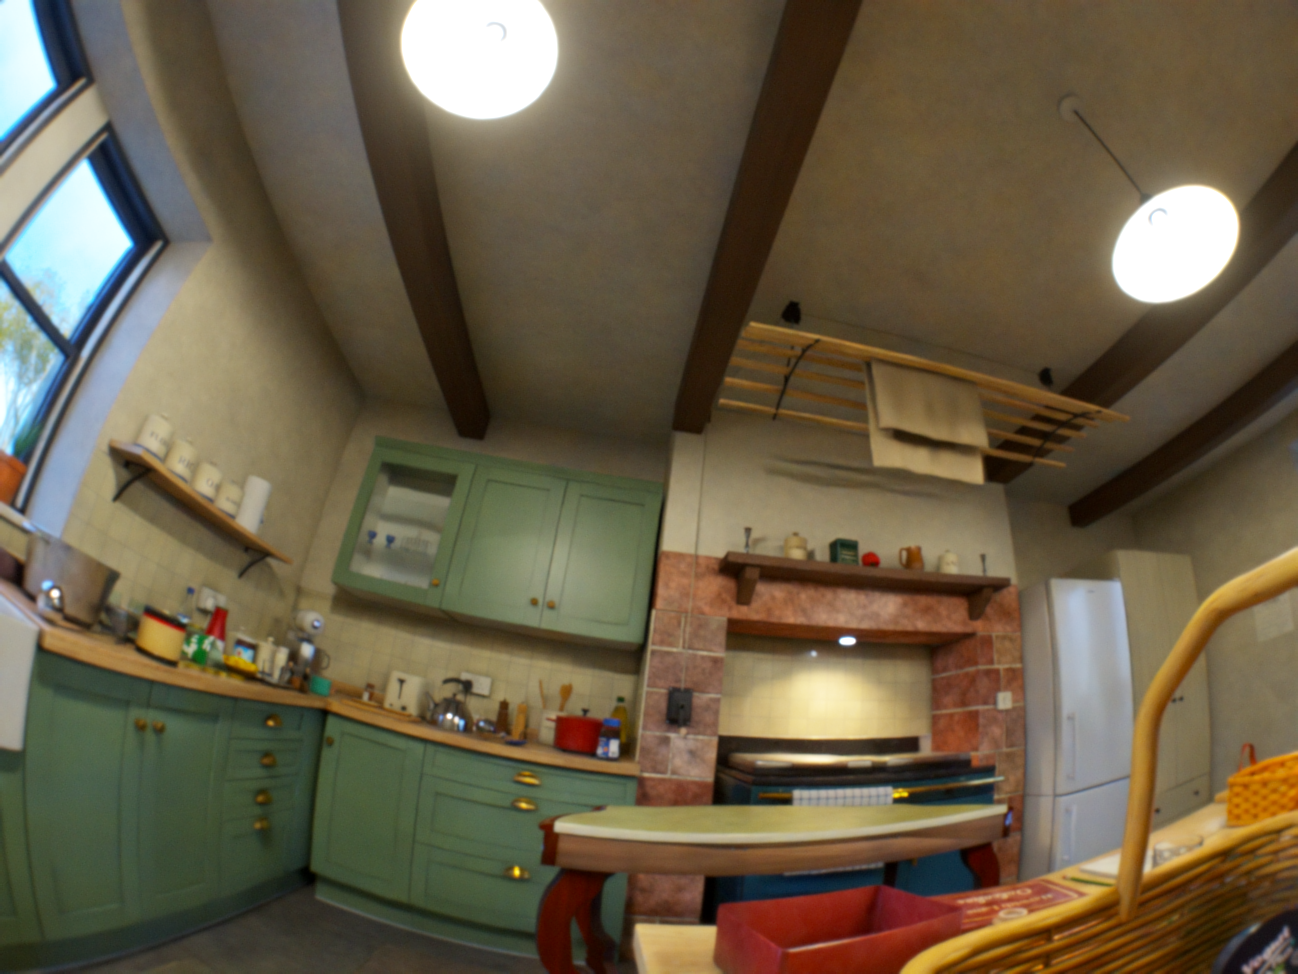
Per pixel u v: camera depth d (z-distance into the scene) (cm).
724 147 149.0
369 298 217.8
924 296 193.0
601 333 231.9
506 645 244.0
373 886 134.5
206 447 156.4
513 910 143.0
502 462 253.8
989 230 160.7
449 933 135.8
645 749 194.7
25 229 66.3
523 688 235.6
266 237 169.4
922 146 138.5
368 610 237.6
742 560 220.6
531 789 168.0
